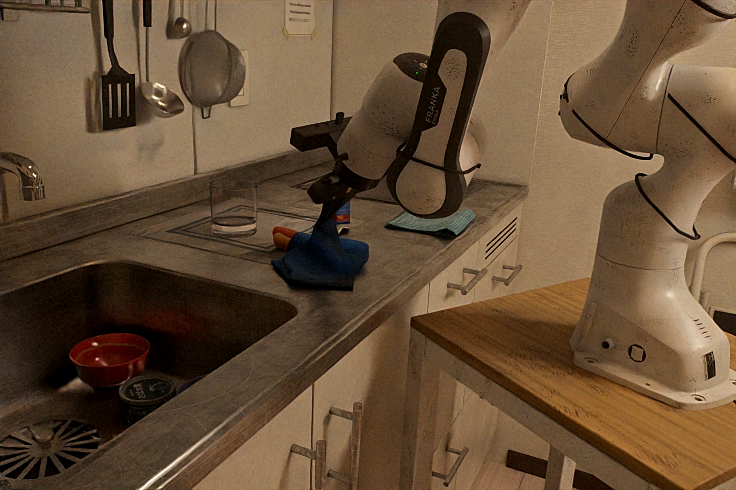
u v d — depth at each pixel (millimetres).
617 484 724
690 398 804
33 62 1046
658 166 1606
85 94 1145
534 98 1682
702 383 816
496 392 873
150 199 1307
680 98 779
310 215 1374
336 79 1904
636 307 848
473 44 715
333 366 850
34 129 1068
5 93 1013
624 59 774
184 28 1278
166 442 614
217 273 1033
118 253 1100
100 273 1069
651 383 834
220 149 1504
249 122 1586
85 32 1124
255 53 1561
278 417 741
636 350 850
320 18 1796
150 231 1220
